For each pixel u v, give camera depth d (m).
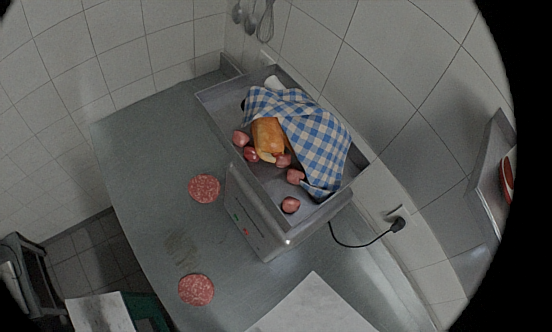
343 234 0.801
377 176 0.650
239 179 0.557
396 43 0.426
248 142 0.535
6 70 0.493
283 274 0.717
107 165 0.854
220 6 0.904
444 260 0.475
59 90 0.732
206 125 0.991
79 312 0.656
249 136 0.544
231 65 1.058
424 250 0.548
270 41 0.806
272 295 0.677
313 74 0.710
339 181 0.482
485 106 0.283
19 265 0.872
